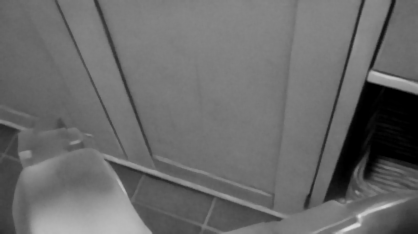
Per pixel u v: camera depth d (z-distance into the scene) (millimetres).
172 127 757
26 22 655
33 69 767
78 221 147
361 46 456
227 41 534
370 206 171
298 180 737
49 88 804
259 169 769
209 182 872
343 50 470
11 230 969
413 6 397
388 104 969
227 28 516
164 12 532
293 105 578
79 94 767
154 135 806
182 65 605
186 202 983
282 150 678
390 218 172
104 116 801
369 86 1004
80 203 153
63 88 784
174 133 772
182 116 716
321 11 439
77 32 618
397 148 919
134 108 747
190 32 544
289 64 528
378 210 169
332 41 466
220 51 553
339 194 885
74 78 727
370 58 464
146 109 739
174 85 651
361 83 499
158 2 521
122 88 698
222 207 973
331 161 653
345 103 537
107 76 685
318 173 694
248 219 958
